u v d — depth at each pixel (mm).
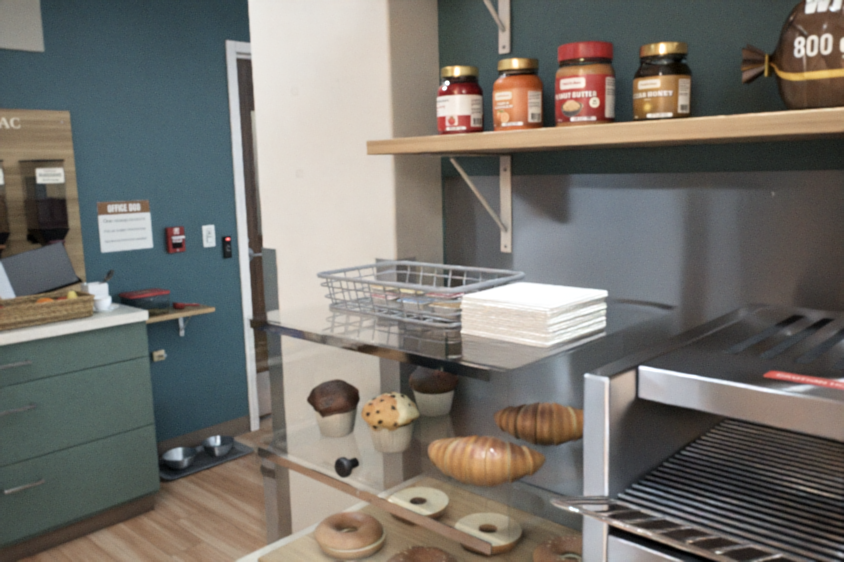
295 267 1464
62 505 2870
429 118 1297
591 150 1118
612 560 616
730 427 777
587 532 630
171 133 3704
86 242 3438
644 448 657
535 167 1192
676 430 706
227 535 2998
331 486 884
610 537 614
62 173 3140
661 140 793
